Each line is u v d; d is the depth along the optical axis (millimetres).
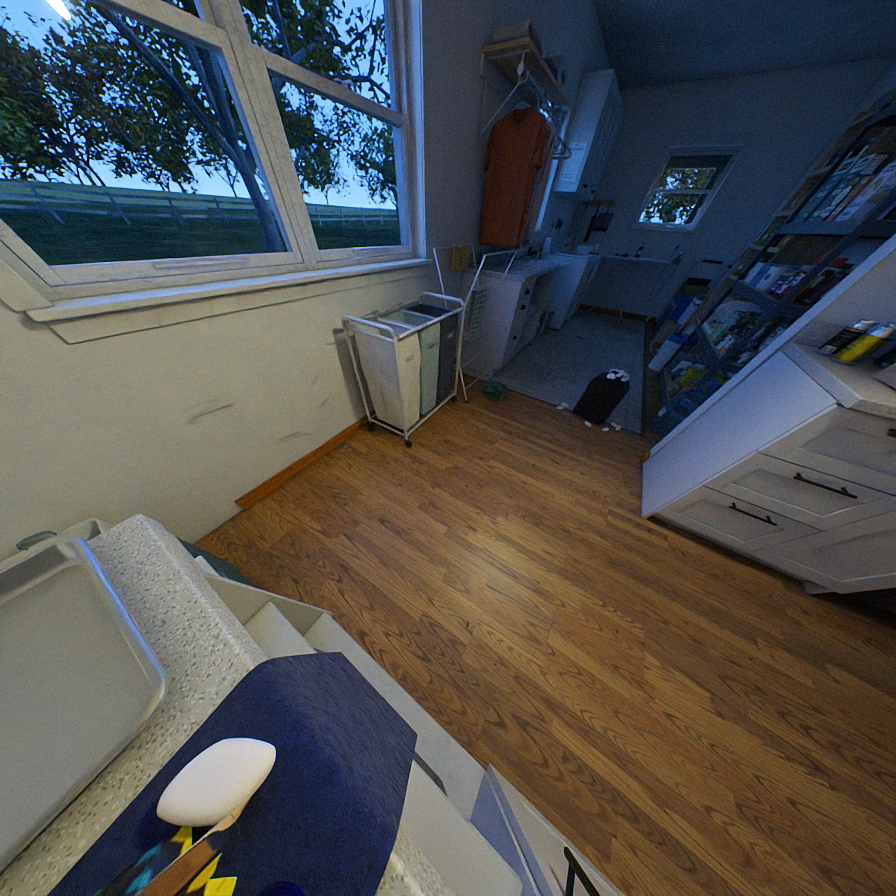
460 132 1402
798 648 982
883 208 1080
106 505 846
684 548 1269
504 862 374
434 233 1581
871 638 1020
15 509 691
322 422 1493
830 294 924
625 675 896
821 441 786
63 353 646
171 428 902
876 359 841
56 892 141
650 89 3005
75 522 802
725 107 2828
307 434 1438
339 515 1303
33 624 230
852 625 1052
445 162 1407
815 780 743
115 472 829
